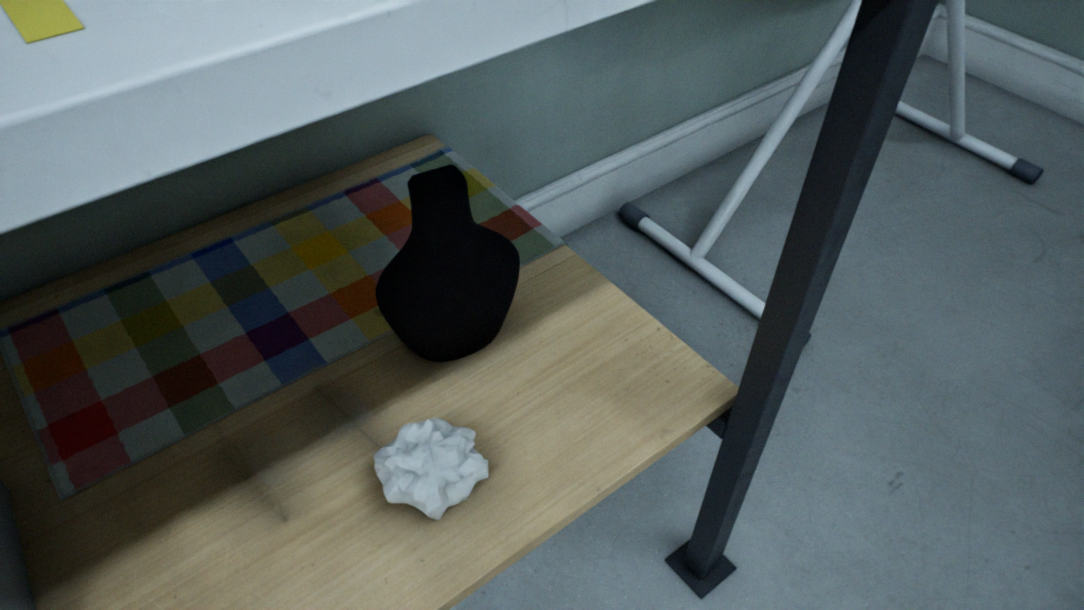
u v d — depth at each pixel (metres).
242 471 0.656
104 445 0.671
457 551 0.608
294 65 0.178
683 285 1.248
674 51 1.253
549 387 0.724
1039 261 1.302
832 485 0.993
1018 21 1.631
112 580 0.588
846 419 1.066
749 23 1.337
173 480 0.649
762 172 1.468
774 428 1.054
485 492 0.646
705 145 1.445
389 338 0.764
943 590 0.898
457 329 0.714
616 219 1.363
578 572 0.906
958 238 1.341
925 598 0.890
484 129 1.090
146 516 0.625
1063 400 1.096
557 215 1.285
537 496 0.644
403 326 0.695
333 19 0.179
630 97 1.251
